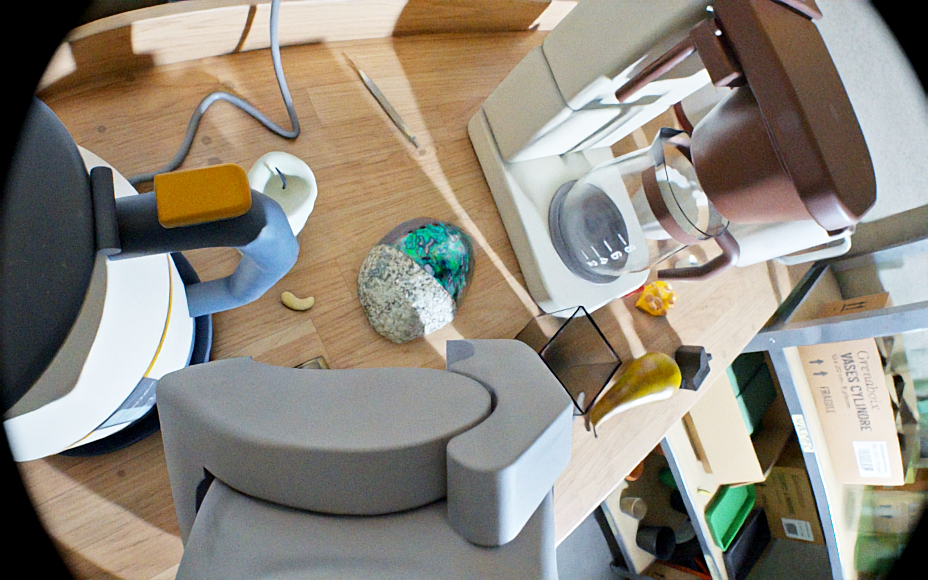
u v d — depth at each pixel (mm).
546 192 484
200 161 341
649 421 551
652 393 493
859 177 280
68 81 283
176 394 82
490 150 461
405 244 387
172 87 337
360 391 84
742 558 1222
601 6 309
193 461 76
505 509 56
